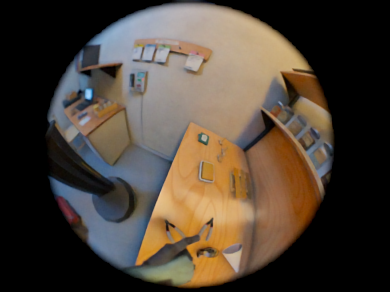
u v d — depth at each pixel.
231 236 0.242
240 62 0.338
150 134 1.071
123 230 0.481
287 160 0.314
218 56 0.354
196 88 0.573
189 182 0.398
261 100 0.476
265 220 0.254
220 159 0.555
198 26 0.190
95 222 0.329
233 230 0.269
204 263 0.121
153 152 1.353
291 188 0.214
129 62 0.426
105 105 0.573
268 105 0.476
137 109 0.820
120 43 0.239
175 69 0.484
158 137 1.076
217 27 0.172
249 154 0.722
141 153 1.291
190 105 0.690
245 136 0.763
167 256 0.054
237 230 0.270
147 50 0.345
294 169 0.242
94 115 0.536
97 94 0.693
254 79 0.389
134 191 0.891
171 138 1.034
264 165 0.500
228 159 0.618
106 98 0.744
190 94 0.619
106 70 0.363
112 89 0.644
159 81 0.571
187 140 0.583
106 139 0.701
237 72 0.401
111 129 0.735
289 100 0.308
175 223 0.248
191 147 0.555
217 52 0.333
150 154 1.349
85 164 0.267
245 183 0.475
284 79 0.232
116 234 0.392
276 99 0.407
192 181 0.407
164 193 0.321
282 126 0.268
